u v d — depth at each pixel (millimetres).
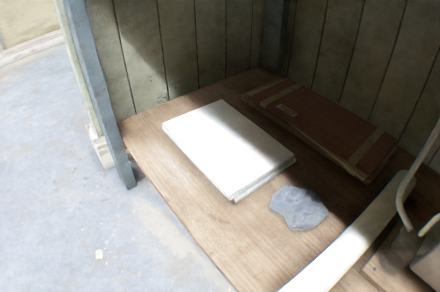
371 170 580
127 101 893
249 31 1053
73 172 951
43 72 1679
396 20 629
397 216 520
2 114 1294
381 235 490
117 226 778
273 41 968
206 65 1020
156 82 924
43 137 1118
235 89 947
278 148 659
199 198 595
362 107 865
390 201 489
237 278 451
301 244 496
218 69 1070
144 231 766
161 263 688
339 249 423
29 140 1105
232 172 604
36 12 1841
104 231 763
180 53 917
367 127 704
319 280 384
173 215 810
